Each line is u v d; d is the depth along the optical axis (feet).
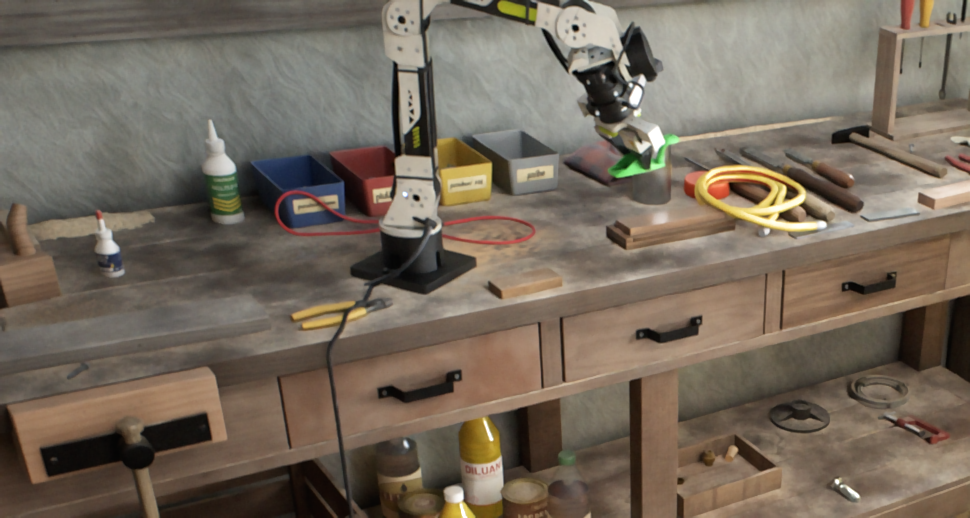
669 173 8.408
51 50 7.095
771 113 10.004
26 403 5.817
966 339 12.170
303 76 7.888
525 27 8.557
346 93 8.076
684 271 7.646
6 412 5.831
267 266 7.192
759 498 9.880
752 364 11.030
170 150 7.643
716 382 10.880
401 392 6.955
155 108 7.503
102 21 7.085
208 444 6.572
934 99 10.927
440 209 8.084
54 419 5.833
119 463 6.083
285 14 7.590
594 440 10.389
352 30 7.937
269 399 6.652
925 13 9.757
